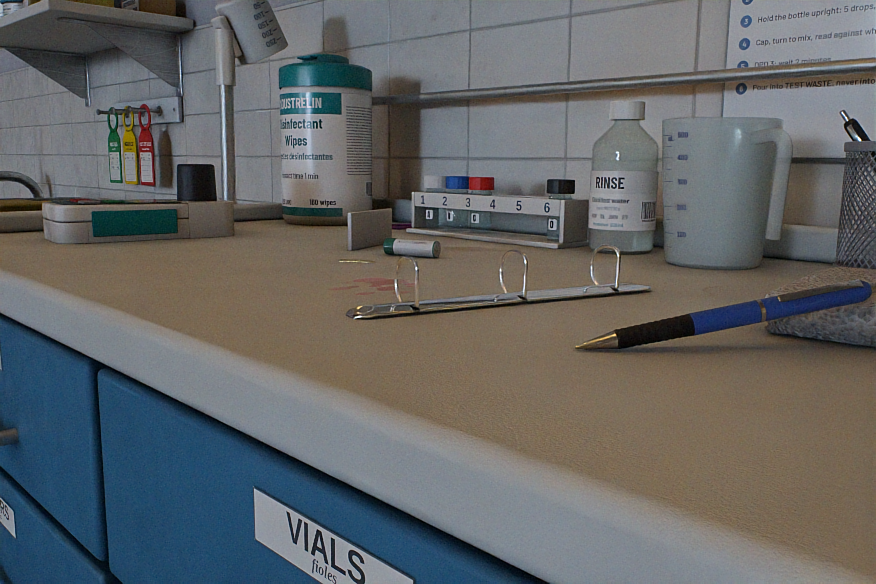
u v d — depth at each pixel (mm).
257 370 309
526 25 907
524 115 923
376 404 261
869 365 318
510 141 943
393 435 248
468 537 228
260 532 323
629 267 610
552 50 884
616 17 821
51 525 541
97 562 491
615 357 326
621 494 193
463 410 254
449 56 1000
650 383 288
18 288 517
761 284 531
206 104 1463
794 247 664
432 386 281
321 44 1191
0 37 1595
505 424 241
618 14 819
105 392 434
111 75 1759
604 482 199
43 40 1629
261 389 303
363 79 951
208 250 687
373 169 1133
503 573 227
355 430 262
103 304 430
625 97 823
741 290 504
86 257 629
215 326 376
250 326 377
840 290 338
